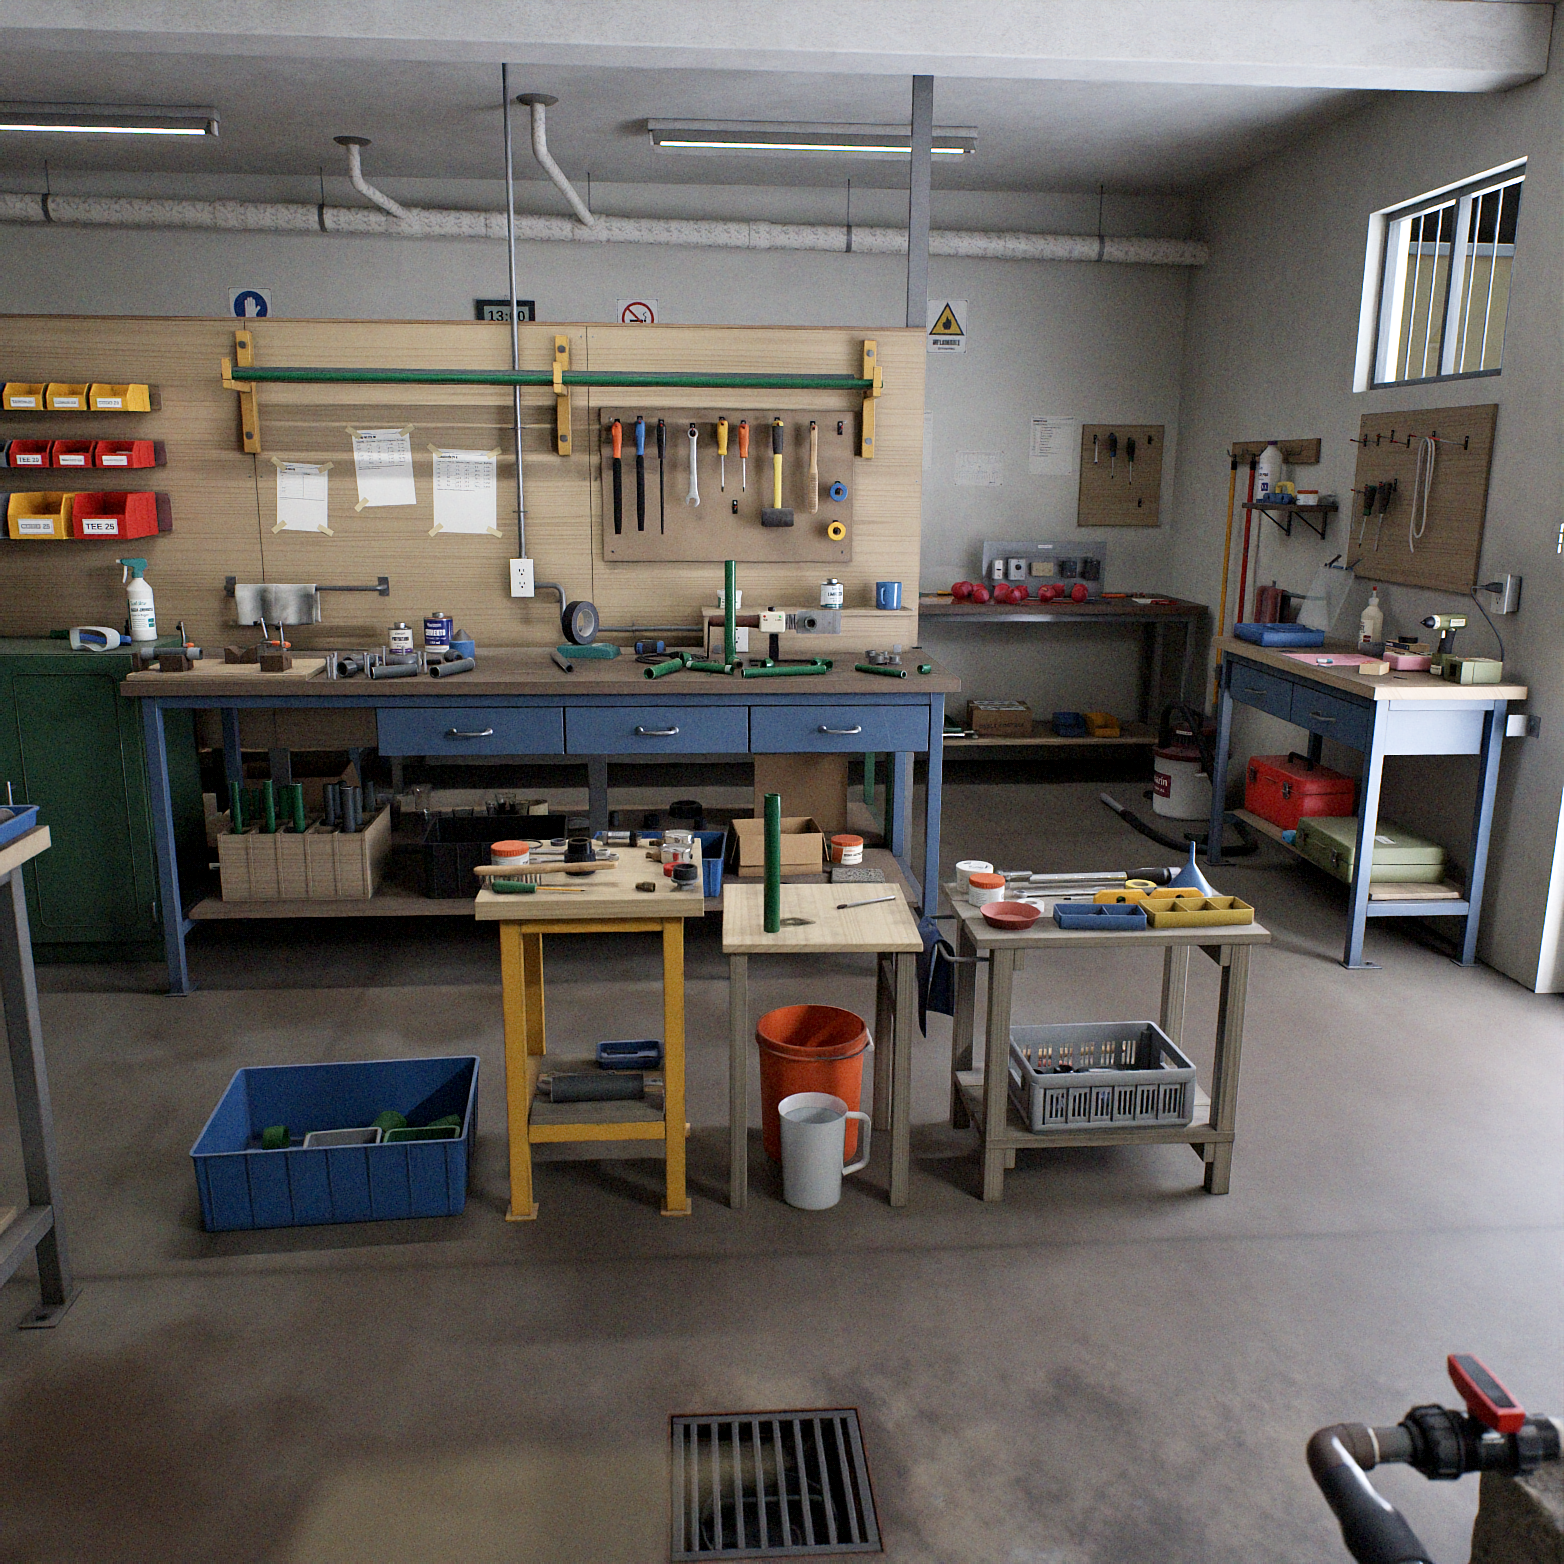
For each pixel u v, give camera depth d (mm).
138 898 3890
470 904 3852
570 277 6201
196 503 4099
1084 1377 2188
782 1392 2147
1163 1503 1921
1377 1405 2127
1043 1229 2616
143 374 4007
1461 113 4152
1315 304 5120
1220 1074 2690
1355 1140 2975
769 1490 2081
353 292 6146
